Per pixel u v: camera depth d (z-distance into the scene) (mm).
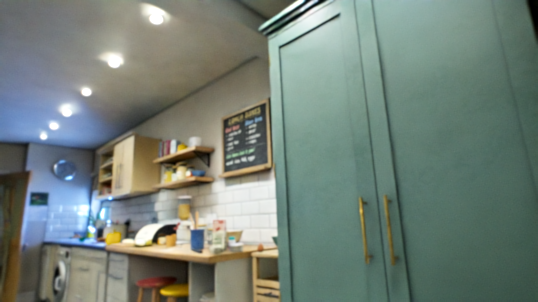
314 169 1318
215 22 1894
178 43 2375
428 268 955
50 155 5070
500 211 847
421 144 1018
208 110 3038
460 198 918
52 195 4989
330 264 1202
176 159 3155
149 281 2429
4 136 4567
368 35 1205
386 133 1101
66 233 5024
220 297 1712
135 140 3448
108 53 2473
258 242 2302
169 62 2651
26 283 4568
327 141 1289
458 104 955
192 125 3221
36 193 4844
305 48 1445
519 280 801
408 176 1035
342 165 1223
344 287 1147
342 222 1189
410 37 1092
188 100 3351
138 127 4260
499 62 894
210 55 2567
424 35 1058
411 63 1077
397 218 1035
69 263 3666
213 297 1967
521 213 815
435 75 1015
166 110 3704
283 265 1360
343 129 1241
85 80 2914
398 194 1051
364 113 1174
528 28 850
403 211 1031
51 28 2138
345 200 1193
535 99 819
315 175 1310
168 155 3058
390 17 1157
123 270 2592
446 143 965
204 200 2879
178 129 3427
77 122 4076
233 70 2825
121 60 2586
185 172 2994
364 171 1143
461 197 917
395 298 1005
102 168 4241
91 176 5336
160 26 2161
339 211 1205
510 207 833
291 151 1424
